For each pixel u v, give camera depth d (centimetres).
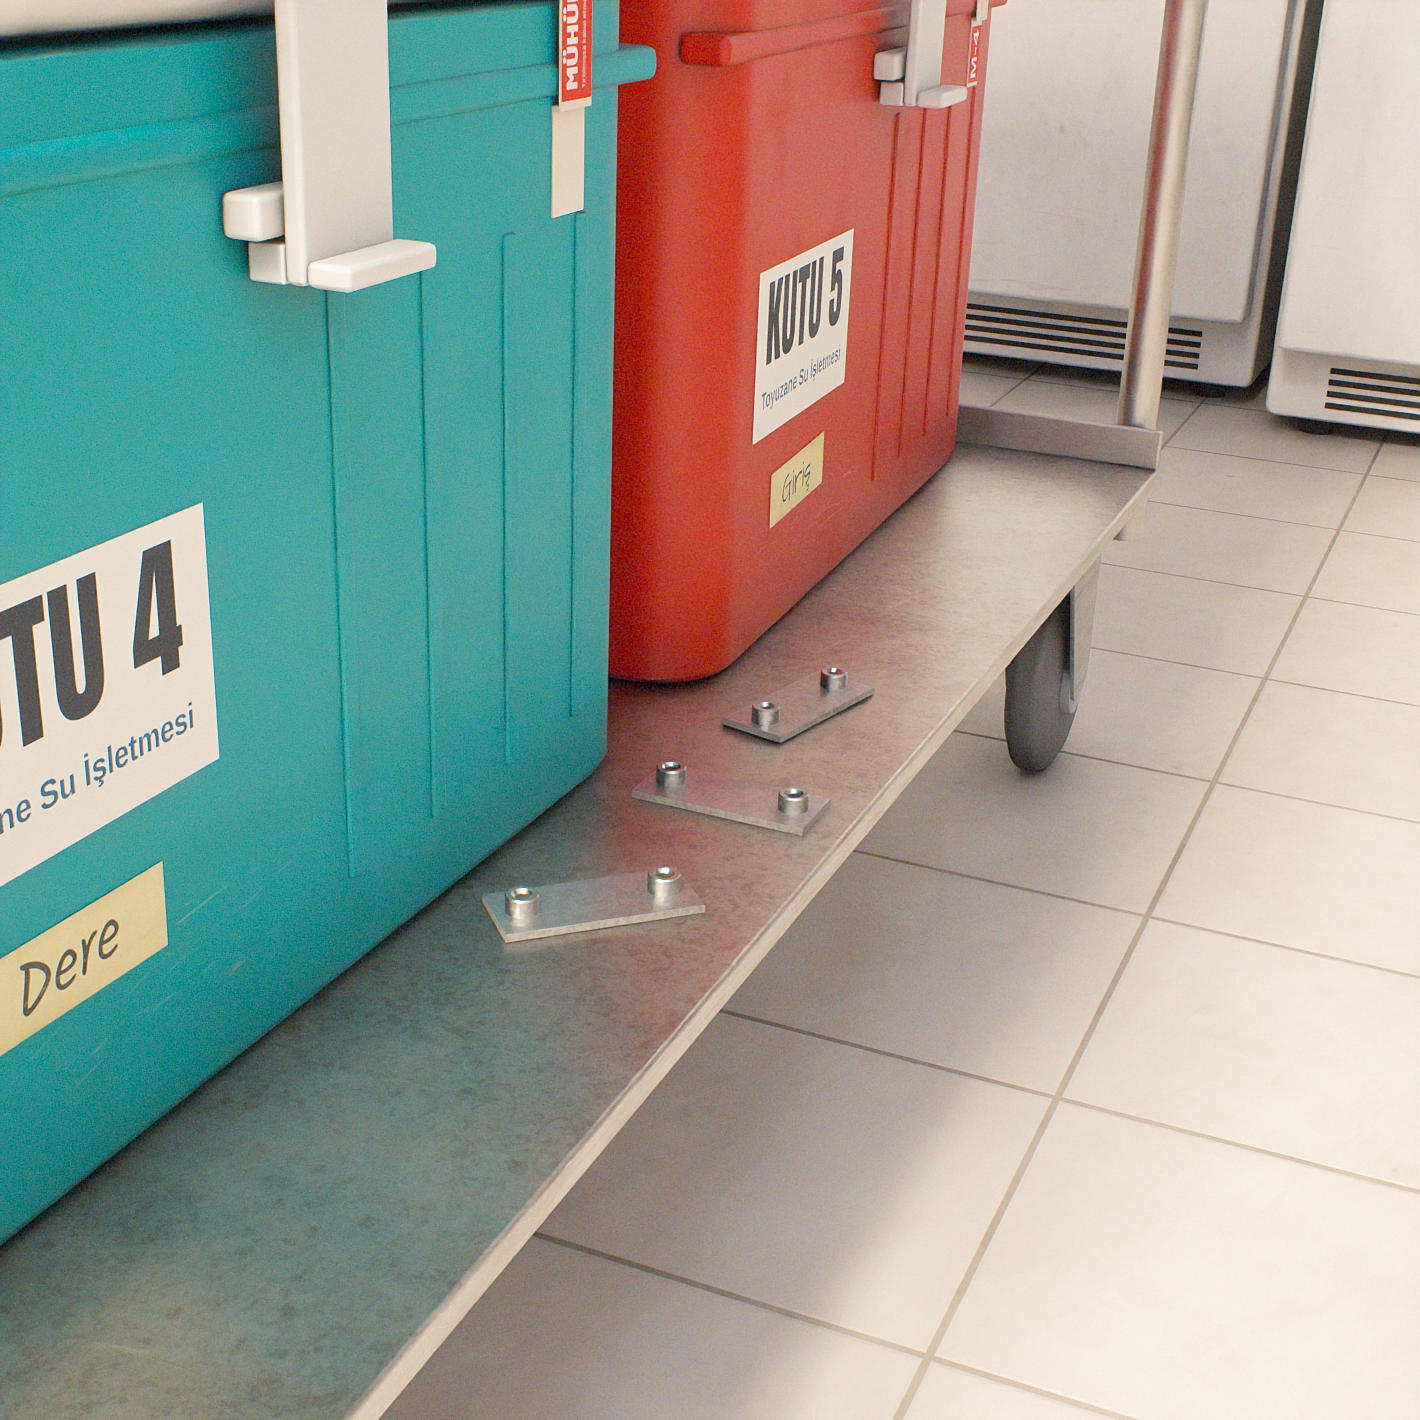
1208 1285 84.4
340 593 61.0
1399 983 107.9
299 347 56.9
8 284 46.1
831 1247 85.7
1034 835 122.6
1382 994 106.8
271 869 60.7
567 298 70.8
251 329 54.7
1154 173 119.2
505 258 66.2
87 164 47.4
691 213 81.6
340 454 59.5
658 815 77.9
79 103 47.1
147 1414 47.6
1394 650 154.1
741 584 91.0
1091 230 216.1
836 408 99.9
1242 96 205.4
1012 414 127.1
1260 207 209.3
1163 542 176.5
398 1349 49.9
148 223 50.1
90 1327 50.3
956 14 107.4
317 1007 64.3
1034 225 218.3
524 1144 58.0
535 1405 76.5
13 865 50.0
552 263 69.3
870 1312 82.0
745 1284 83.3
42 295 47.2
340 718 62.6
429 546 65.3
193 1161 56.7
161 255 50.7
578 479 73.9
